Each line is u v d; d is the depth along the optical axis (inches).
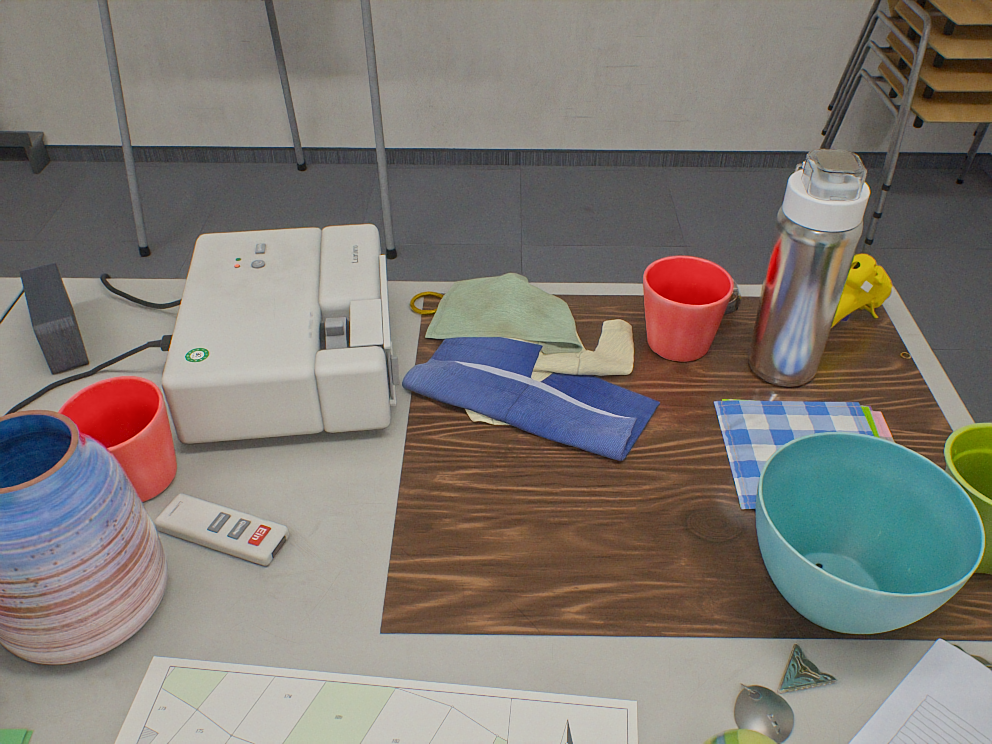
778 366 40.79
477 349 42.76
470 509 35.71
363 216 111.95
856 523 33.42
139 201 101.34
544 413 39.19
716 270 42.67
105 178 119.59
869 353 43.60
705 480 36.98
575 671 30.18
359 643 31.00
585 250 105.88
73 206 113.69
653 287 43.36
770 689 29.53
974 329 93.98
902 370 42.59
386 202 100.72
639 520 35.29
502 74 115.03
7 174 120.40
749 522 35.23
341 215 112.12
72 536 27.08
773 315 39.51
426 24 111.09
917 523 31.95
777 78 114.91
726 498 36.21
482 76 115.23
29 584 27.12
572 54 113.26
